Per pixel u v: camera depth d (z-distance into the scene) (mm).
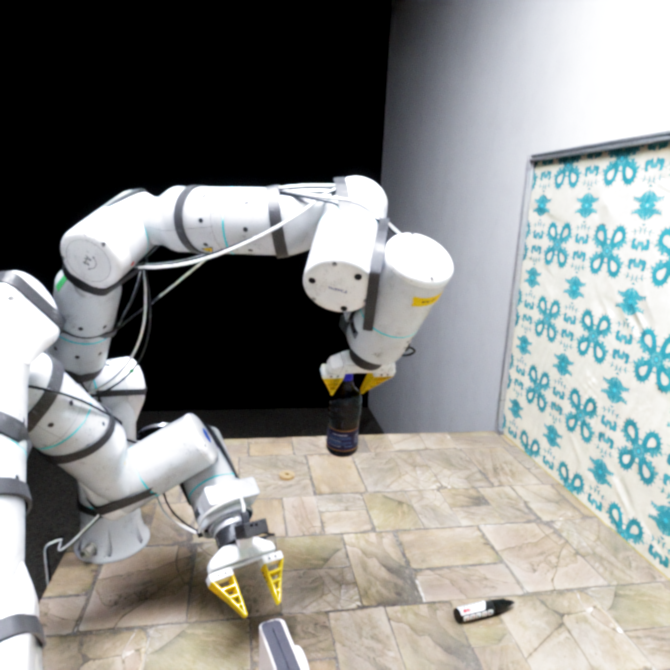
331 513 1352
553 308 1578
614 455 1319
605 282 1351
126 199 868
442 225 2863
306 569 1138
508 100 2141
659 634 998
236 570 1126
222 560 874
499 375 2219
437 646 949
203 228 806
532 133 1962
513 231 2102
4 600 441
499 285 2218
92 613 994
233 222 794
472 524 1328
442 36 2862
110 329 949
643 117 1413
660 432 1173
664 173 1161
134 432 1145
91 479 827
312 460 1632
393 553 1203
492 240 2281
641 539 1230
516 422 1793
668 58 1329
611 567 1185
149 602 1027
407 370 3488
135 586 1068
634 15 1446
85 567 1117
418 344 3264
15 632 412
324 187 786
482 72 2377
